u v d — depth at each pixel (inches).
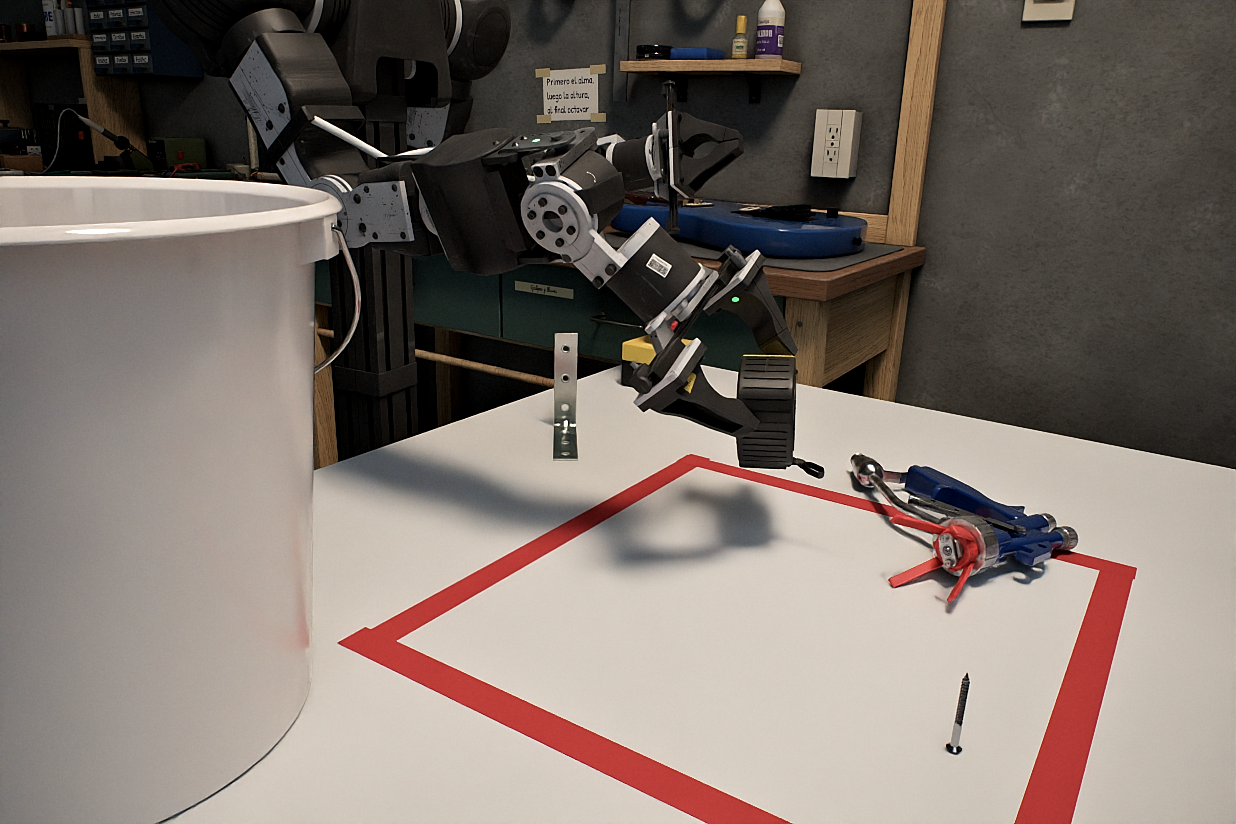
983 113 57.69
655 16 68.85
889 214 61.60
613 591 23.46
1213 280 52.90
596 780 16.61
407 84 36.96
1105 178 54.75
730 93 66.98
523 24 75.78
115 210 19.78
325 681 19.25
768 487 30.72
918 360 63.94
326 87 27.88
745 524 27.75
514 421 36.64
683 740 17.80
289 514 16.24
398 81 34.64
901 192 60.79
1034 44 55.13
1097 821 15.98
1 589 12.47
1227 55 49.94
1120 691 19.85
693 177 37.70
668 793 16.33
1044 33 54.69
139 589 13.59
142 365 12.60
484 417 37.01
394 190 25.39
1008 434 37.17
